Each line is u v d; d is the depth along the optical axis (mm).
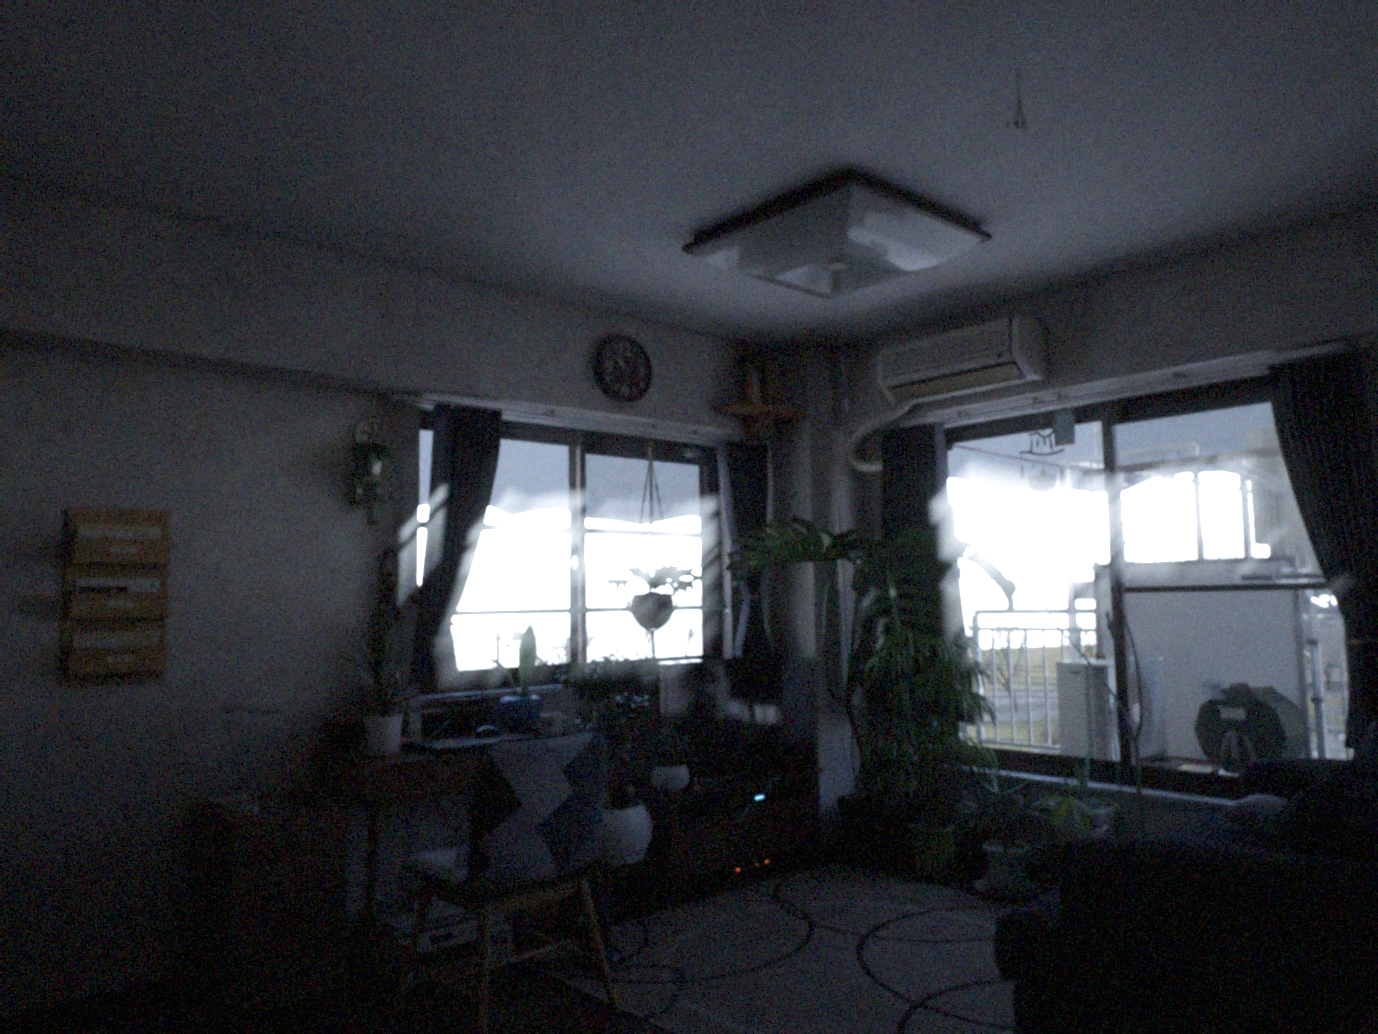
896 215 3082
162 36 2173
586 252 3557
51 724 2978
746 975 3196
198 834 3158
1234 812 3113
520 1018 2919
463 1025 2878
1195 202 3204
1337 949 1902
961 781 4577
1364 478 3292
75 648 3012
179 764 3203
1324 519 3408
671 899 3983
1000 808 3965
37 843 2932
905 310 4348
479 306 3845
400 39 2201
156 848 3140
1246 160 2899
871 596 4510
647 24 2161
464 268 3702
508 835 2744
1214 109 2589
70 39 2177
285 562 3479
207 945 3040
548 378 4036
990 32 2217
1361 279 3270
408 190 2999
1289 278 3432
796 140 2720
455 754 3403
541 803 2803
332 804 3151
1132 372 3830
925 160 2860
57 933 2948
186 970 3170
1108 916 2207
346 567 3625
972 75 2398
